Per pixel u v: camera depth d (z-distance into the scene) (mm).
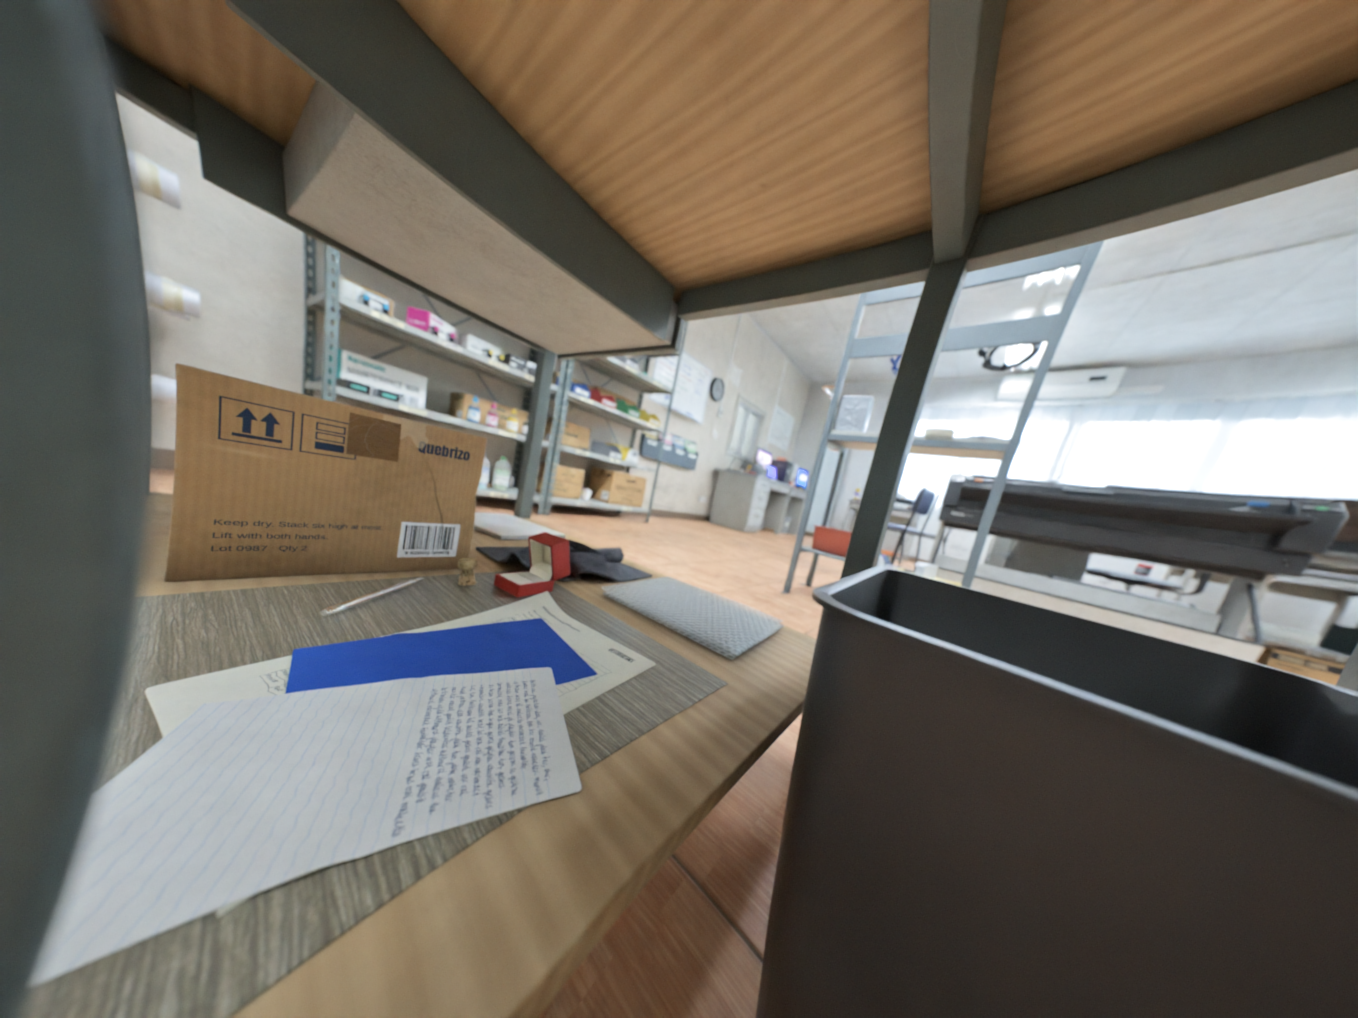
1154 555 2359
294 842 194
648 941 352
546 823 221
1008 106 396
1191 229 2845
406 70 445
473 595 512
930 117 359
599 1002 314
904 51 367
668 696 367
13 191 52
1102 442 4561
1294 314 3589
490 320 966
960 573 2709
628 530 2754
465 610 462
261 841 195
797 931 234
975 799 181
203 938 166
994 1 314
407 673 322
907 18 349
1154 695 375
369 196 582
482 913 179
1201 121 405
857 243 577
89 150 55
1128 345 4150
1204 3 340
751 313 4701
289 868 185
